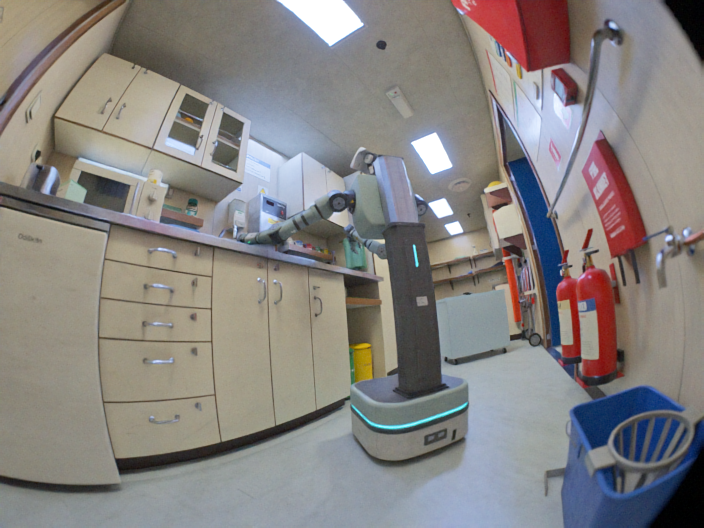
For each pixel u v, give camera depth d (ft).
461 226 14.666
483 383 4.209
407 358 2.561
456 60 3.982
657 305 0.574
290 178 6.708
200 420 2.249
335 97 5.418
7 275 0.862
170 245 2.577
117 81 2.656
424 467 1.870
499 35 1.288
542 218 5.790
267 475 1.983
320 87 5.084
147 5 2.111
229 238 5.387
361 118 6.171
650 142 0.416
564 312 2.285
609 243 1.251
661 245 0.527
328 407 4.191
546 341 5.195
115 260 2.015
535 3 0.596
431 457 2.043
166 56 3.452
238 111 5.564
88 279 1.543
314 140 7.021
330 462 2.294
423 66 4.327
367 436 2.371
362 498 1.519
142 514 0.855
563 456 1.003
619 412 0.595
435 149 7.346
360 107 5.766
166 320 2.338
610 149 0.948
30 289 1.049
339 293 4.981
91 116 2.334
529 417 2.103
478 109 5.402
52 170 1.659
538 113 2.288
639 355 0.741
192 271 2.740
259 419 2.853
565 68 1.060
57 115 1.824
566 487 0.542
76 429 1.005
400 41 3.741
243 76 4.515
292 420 3.482
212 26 3.095
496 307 6.713
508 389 3.396
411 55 4.070
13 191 1.018
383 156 3.354
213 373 2.604
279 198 6.859
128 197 2.625
